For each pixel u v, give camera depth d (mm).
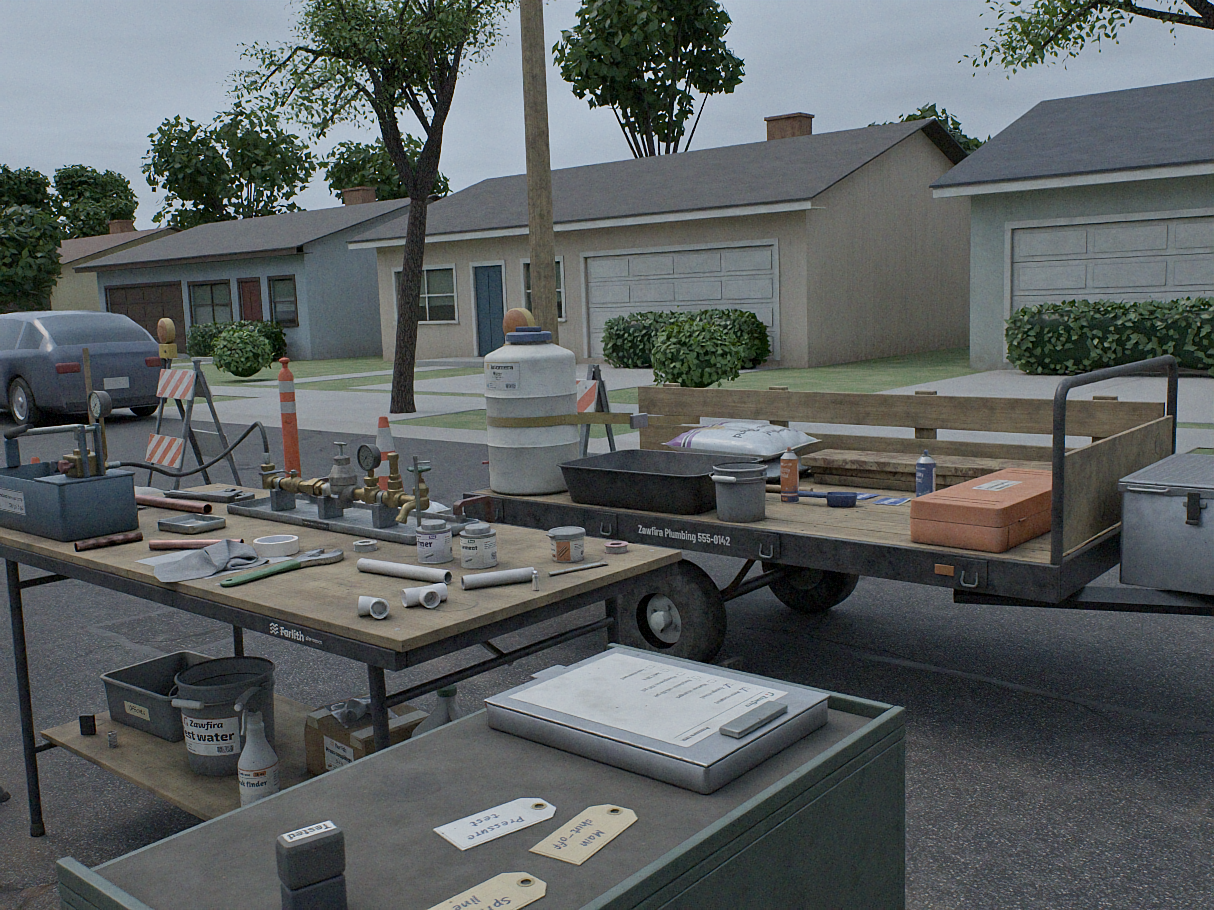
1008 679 4042
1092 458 3352
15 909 2718
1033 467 4132
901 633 4621
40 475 3162
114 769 2860
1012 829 2935
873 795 1274
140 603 5537
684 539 3994
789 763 1217
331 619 1986
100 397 2833
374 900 968
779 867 1126
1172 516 3234
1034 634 4545
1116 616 4746
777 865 1122
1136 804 3049
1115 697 3832
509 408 4541
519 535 2634
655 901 970
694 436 4853
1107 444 3452
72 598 5683
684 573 4094
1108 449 3463
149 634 4999
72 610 5452
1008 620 4745
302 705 3263
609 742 1221
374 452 2764
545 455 4560
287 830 1103
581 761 1242
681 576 4076
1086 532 3353
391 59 13708
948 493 3566
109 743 2996
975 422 4458
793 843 1144
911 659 4296
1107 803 3061
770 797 1105
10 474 3101
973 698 3870
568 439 4618
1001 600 3417
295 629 2037
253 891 990
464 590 2152
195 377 7902
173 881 1012
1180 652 4264
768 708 1261
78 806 3275
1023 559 3245
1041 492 3530
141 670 3282
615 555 2396
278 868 922
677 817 1101
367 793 1180
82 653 4754
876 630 4673
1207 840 2842
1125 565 3335
